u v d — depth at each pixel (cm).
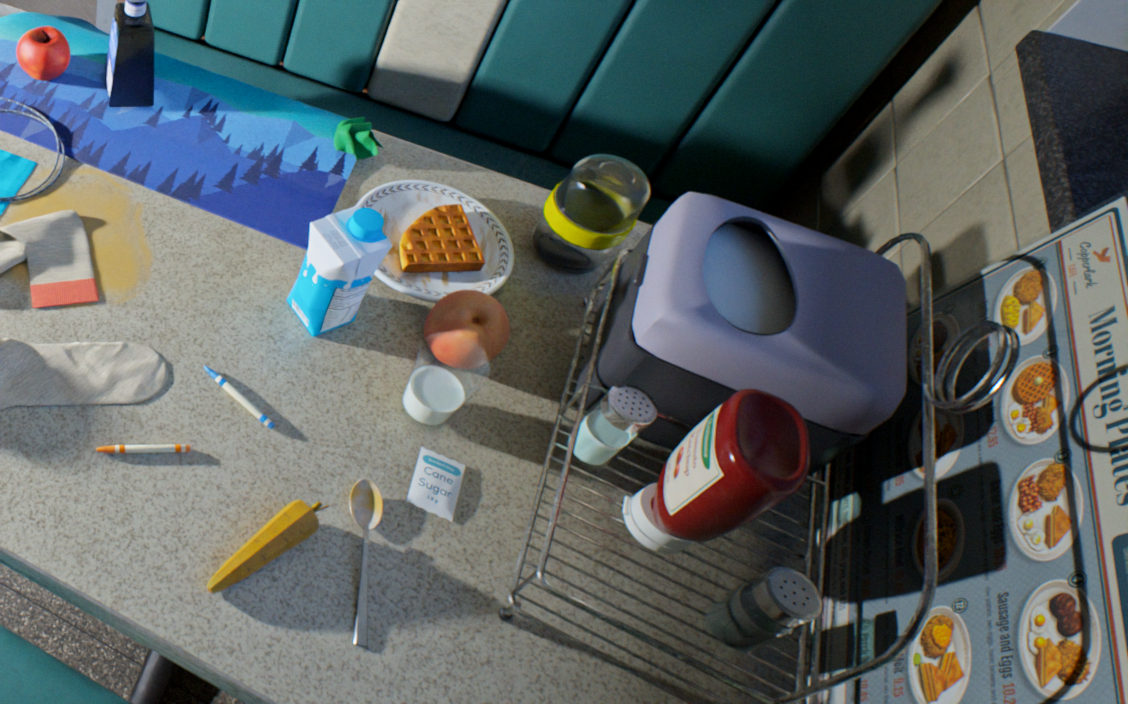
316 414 92.8
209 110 121.0
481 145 157.3
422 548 83.9
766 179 138.3
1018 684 57.7
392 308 101.0
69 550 84.1
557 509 76.5
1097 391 63.6
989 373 60.3
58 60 121.6
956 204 102.1
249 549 81.8
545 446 90.3
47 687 103.2
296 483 88.1
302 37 162.5
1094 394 63.7
